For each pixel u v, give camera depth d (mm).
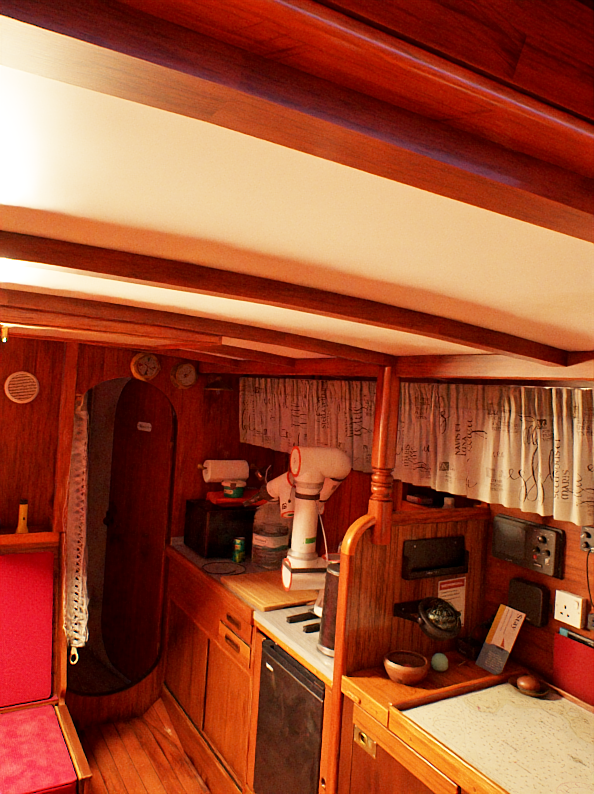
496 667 1925
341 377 2543
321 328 1537
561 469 1645
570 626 1860
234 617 2530
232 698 2590
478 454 1910
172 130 443
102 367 3079
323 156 380
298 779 2052
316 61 312
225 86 301
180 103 322
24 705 2439
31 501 2929
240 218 659
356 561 1871
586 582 1823
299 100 322
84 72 294
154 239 784
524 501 1746
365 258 793
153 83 302
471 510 2105
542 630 1943
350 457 2497
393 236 680
